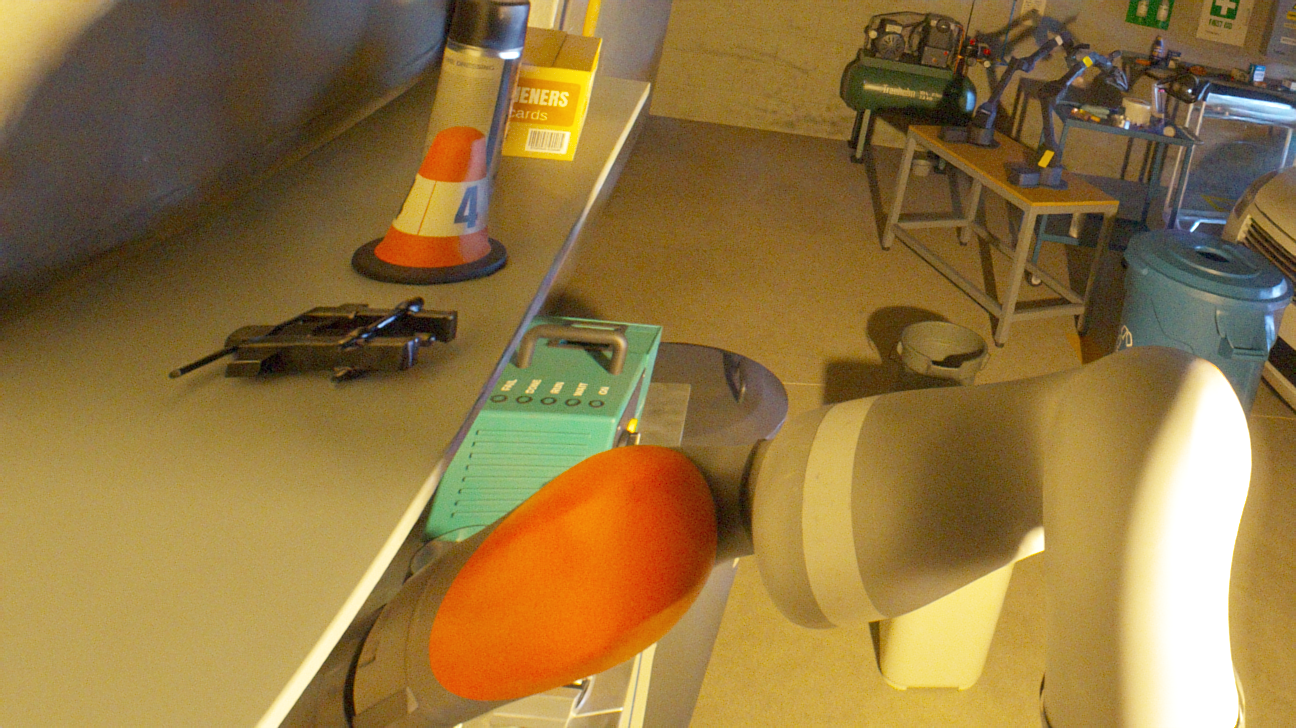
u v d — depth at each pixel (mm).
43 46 786
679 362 2207
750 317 4037
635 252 4381
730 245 4651
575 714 1173
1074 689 630
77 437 719
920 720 2414
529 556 720
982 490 715
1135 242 3663
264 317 847
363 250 944
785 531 690
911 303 4472
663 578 717
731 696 2377
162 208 966
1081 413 653
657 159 5531
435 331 824
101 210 896
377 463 705
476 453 1344
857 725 2369
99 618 603
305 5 1098
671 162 5532
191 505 667
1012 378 4025
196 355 796
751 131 6376
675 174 5370
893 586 686
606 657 719
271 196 1043
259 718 552
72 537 649
